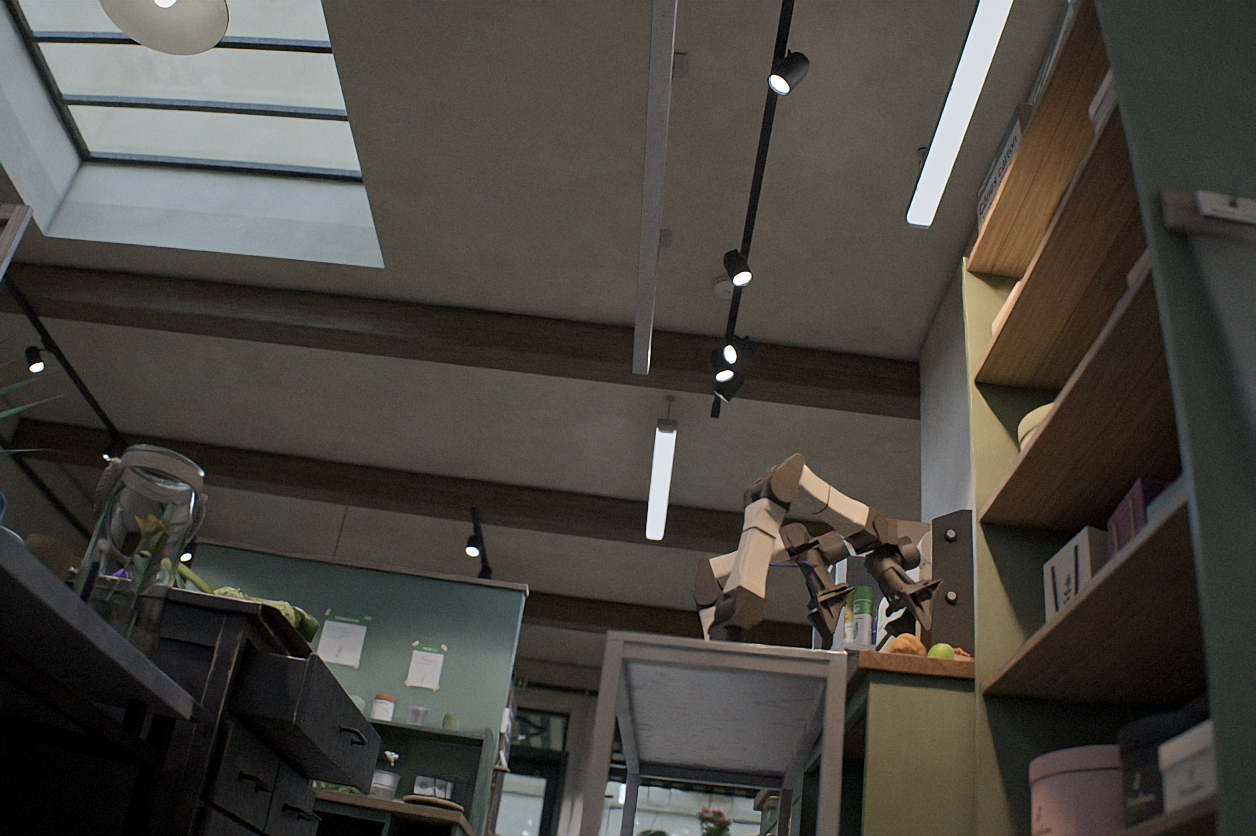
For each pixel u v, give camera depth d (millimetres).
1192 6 1605
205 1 2480
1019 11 3123
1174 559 1319
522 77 3640
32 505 6722
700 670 1842
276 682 2077
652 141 3073
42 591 1347
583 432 5713
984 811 1756
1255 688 1036
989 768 1794
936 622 2769
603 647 8728
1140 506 1568
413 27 3493
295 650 2341
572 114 3765
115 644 1570
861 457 5580
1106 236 1769
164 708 1817
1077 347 2048
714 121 3711
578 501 6306
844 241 4163
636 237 4304
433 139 3953
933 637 2748
